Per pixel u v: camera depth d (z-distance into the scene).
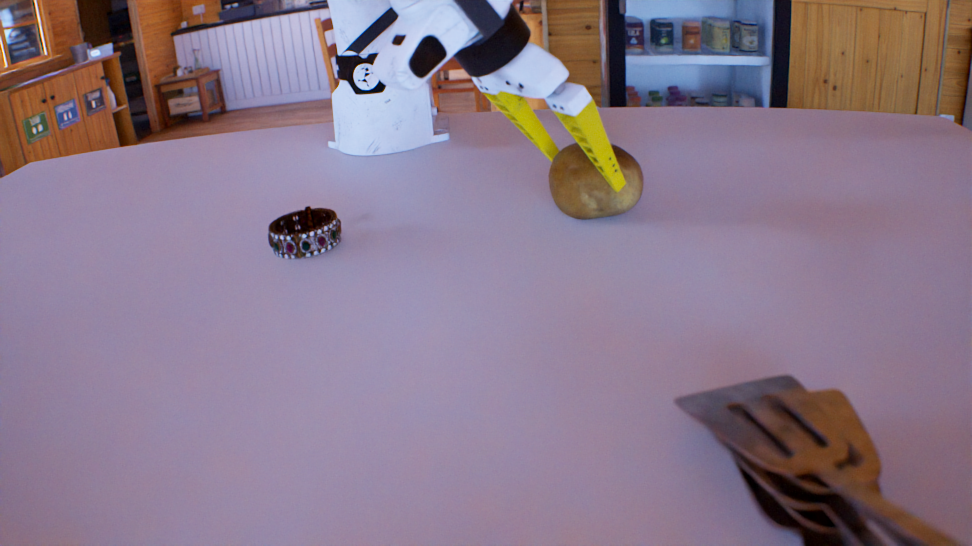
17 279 0.609
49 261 0.646
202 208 0.745
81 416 0.382
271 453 0.347
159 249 0.639
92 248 0.666
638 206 0.633
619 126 0.916
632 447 0.333
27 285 0.590
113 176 0.957
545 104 2.783
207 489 0.321
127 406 0.391
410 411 0.375
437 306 0.484
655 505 0.295
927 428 0.312
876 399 0.341
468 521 0.296
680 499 0.296
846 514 0.239
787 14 1.813
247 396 0.397
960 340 0.381
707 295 0.468
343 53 0.834
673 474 0.312
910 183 0.654
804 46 2.409
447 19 0.440
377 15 0.798
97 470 0.333
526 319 0.458
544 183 0.713
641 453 0.328
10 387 0.415
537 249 0.561
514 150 0.839
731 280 0.485
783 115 0.942
